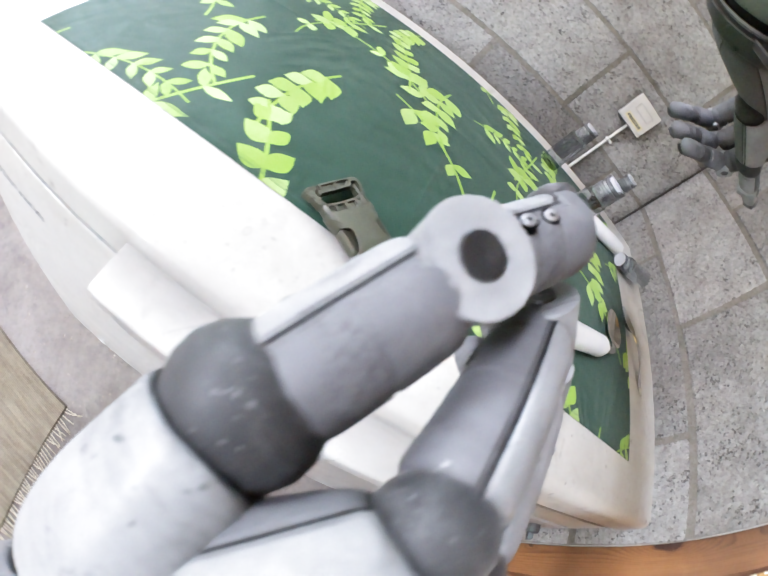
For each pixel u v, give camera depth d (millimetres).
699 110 169
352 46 315
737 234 444
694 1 328
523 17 558
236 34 225
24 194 194
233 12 237
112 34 155
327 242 192
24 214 241
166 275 154
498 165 369
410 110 311
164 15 190
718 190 529
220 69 200
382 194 233
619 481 271
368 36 350
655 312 575
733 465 267
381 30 383
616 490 262
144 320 140
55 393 579
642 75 529
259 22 250
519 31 587
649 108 566
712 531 232
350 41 319
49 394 563
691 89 482
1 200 596
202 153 168
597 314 369
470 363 56
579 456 245
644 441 341
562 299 63
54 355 612
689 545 261
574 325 62
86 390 639
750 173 132
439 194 272
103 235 155
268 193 183
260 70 221
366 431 181
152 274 150
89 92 135
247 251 163
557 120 710
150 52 170
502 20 582
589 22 502
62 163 122
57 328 641
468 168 322
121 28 161
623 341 397
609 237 472
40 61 115
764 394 275
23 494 403
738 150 131
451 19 620
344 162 226
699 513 271
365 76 297
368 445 178
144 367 558
